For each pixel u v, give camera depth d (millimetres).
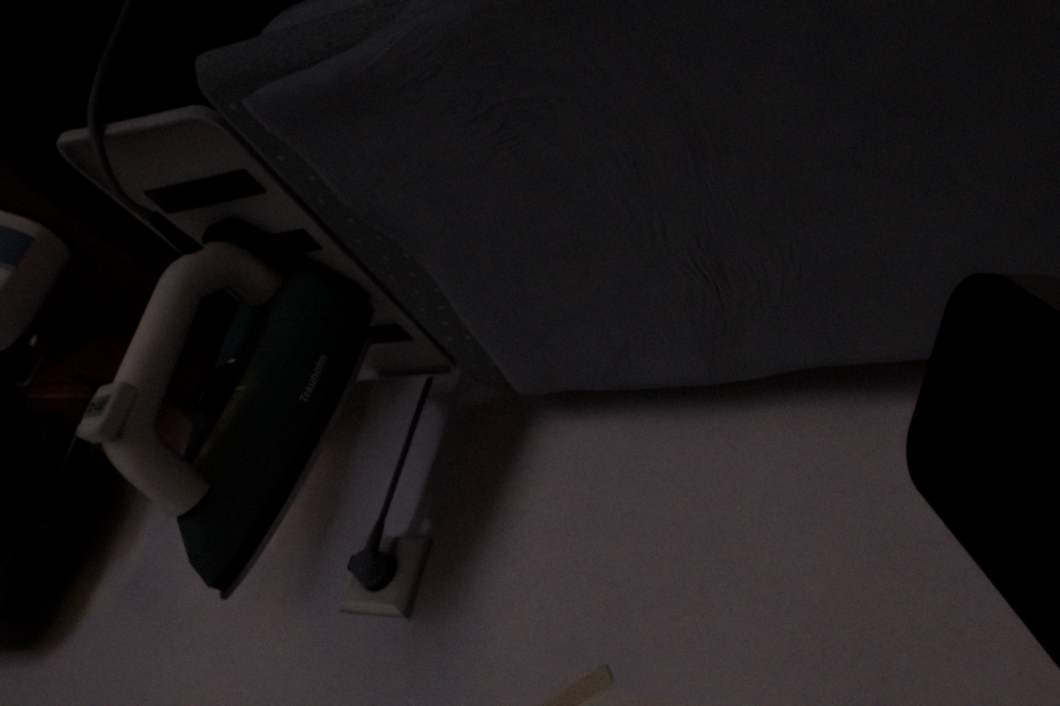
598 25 393
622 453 741
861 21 366
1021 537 64
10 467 64
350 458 881
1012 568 65
